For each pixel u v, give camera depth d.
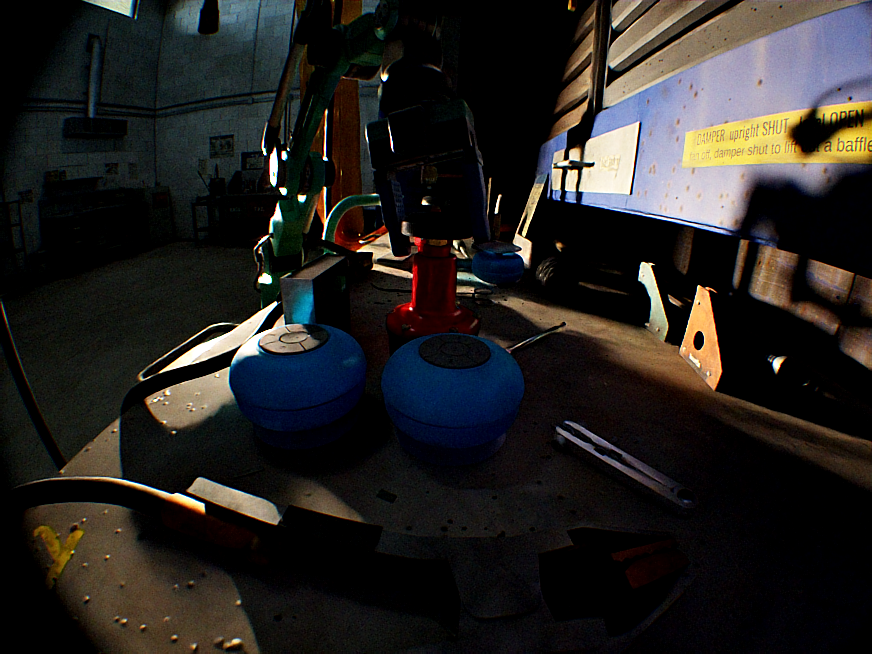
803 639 0.078
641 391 0.278
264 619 0.092
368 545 0.106
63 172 2.853
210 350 0.273
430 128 0.222
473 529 0.149
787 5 0.141
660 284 0.404
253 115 4.840
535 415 0.240
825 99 0.125
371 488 0.166
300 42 0.263
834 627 0.076
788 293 0.570
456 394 0.170
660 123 0.314
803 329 0.527
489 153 1.197
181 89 4.489
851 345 0.416
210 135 4.875
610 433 0.224
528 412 0.243
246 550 0.102
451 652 0.075
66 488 0.088
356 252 0.509
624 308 0.497
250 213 4.807
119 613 0.067
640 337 0.394
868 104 0.098
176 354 0.271
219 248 4.949
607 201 0.459
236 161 5.093
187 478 0.144
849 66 0.103
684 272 0.954
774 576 0.112
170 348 1.882
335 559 0.108
